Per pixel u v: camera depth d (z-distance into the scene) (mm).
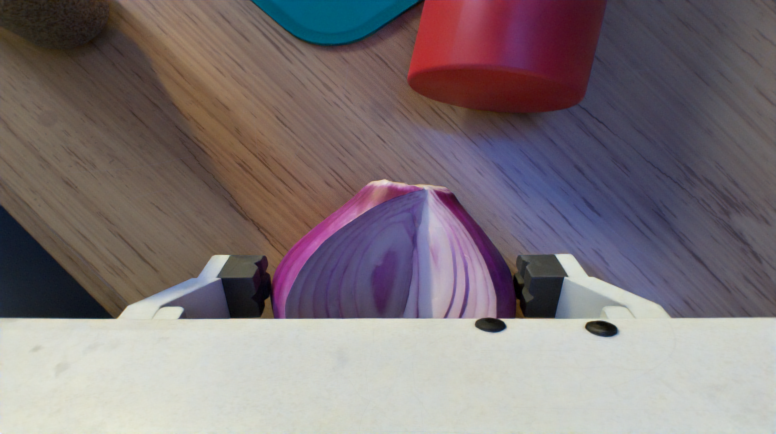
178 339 108
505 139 199
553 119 198
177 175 206
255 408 90
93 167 207
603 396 91
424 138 200
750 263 196
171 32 204
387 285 158
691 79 195
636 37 195
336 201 203
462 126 200
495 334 108
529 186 199
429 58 154
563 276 145
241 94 203
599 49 196
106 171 207
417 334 108
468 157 200
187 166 205
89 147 207
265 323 113
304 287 146
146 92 205
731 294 197
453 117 200
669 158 196
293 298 145
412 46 200
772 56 193
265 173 204
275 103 203
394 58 200
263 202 204
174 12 204
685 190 196
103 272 208
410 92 200
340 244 149
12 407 90
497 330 109
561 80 148
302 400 92
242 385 95
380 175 202
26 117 208
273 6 199
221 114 204
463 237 150
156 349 105
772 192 195
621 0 195
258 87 203
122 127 206
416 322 113
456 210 154
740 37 194
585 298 140
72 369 99
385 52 200
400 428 86
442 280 153
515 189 199
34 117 208
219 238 206
